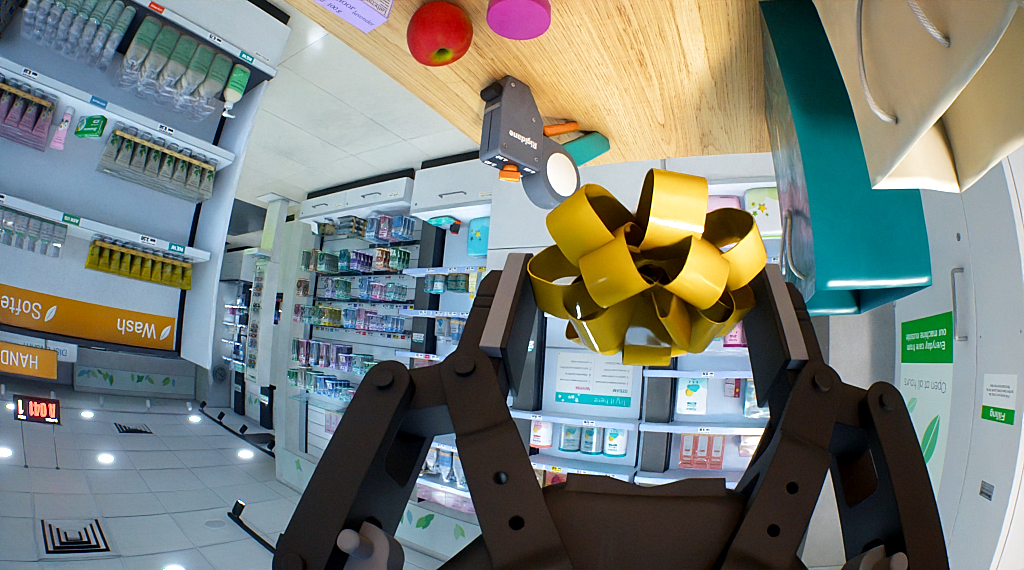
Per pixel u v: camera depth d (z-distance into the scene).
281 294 4.076
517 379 0.113
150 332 1.155
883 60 0.165
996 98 0.121
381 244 3.326
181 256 1.098
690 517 0.064
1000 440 0.476
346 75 1.835
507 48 0.458
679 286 0.092
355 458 0.079
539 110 0.597
